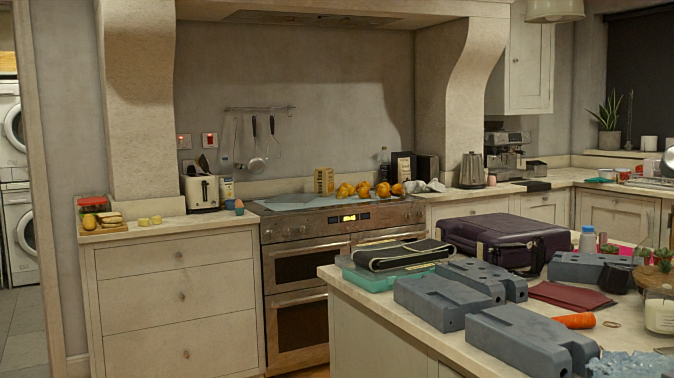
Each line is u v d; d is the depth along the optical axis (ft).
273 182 11.205
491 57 11.318
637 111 13.572
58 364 9.845
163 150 9.142
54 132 9.433
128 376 8.521
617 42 13.881
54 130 9.430
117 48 8.217
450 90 11.496
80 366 10.000
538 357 3.381
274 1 8.908
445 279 4.789
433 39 11.689
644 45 13.249
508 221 6.382
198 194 9.421
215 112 10.593
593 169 14.161
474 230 6.158
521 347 3.503
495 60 11.433
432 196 10.603
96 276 9.028
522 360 3.505
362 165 12.136
